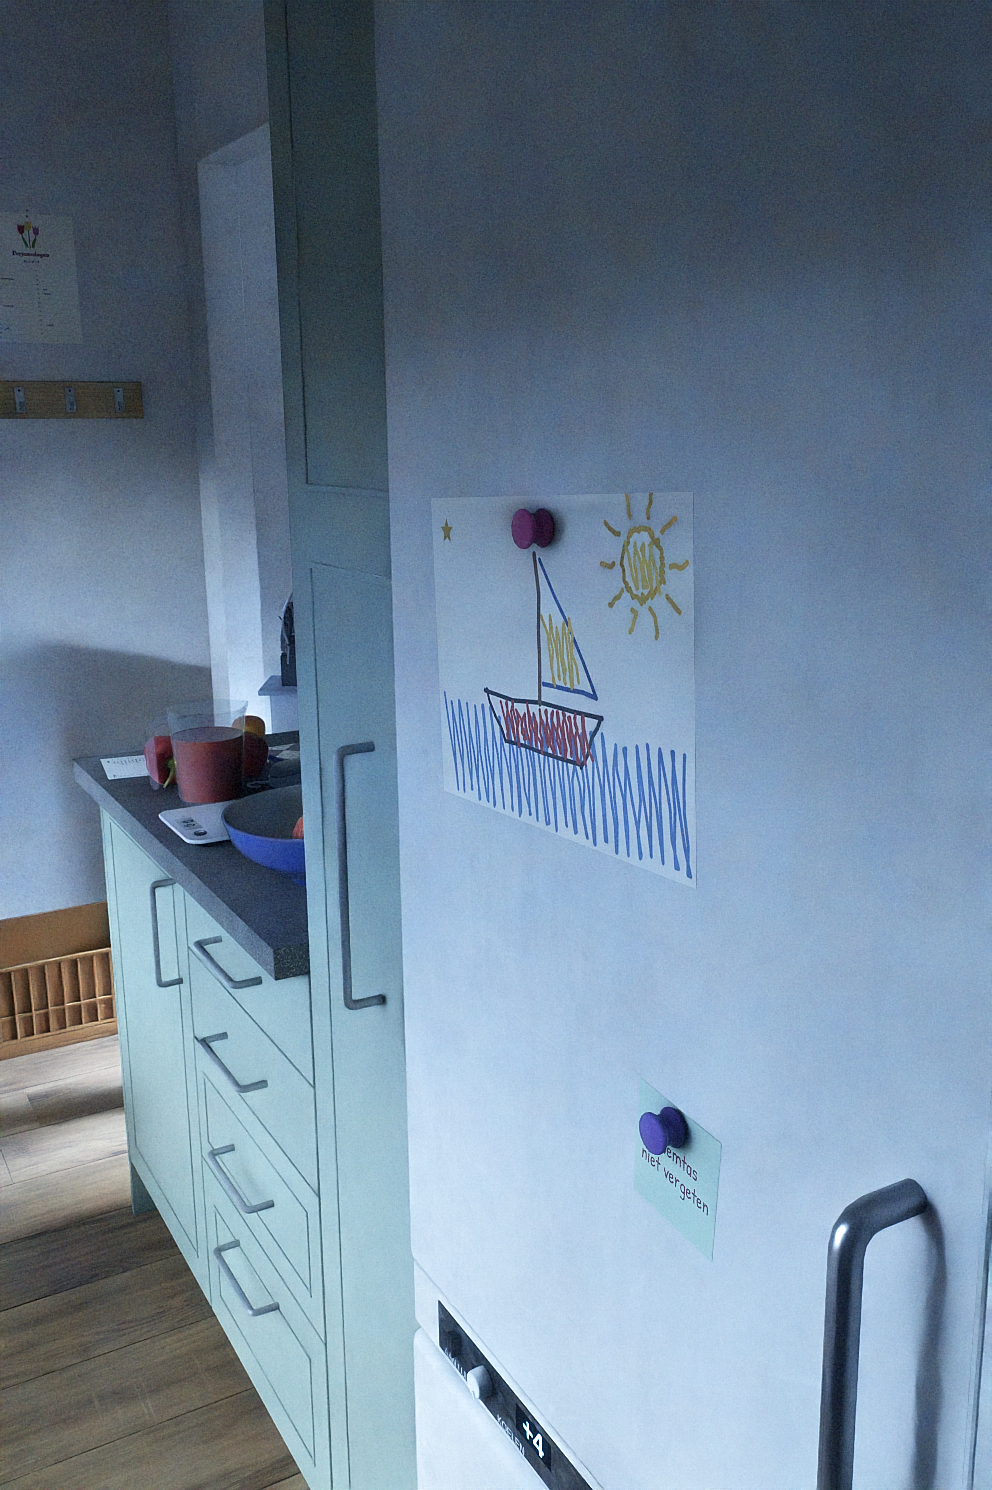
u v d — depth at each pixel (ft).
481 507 2.832
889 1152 1.988
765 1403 2.342
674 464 2.234
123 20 10.587
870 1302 2.068
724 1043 2.313
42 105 10.417
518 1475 3.287
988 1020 1.789
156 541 11.512
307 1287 5.402
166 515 11.511
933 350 1.731
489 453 2.775
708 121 2.057
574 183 2.388
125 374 11.113
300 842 5.140
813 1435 2.235
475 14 2.611
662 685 2.340
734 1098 2.308
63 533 11.116
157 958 6.482
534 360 2.577
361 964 4.447
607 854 2.568
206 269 10.794
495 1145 3.159
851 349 1.855
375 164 3.617
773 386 2.001
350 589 4.134
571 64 2.352
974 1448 1.717
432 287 2.903
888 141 1.755
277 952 4.846
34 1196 8.605
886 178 1.765
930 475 1.760
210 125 10.210
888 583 1.848
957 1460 1.947
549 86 2.419
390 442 3.185
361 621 4.090
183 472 11.511
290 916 5.161
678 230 2.151
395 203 3.007
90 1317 7.436
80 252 10.758
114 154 10.742
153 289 11.092
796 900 2.100
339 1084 4.780
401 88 2.914
